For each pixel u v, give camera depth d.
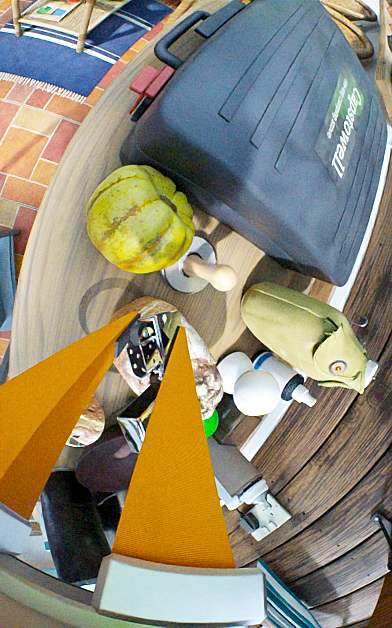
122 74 0.116
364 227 0.254
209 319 0.322
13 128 0.450
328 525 0.292
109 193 0.123
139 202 0.125
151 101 0.105
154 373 0.114
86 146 0.144
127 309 0.218
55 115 0.528
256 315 0.288
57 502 0.218
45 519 0.192
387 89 0.187
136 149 0.129
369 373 0.202
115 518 0.283
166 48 0.096
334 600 0.174
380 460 0.272
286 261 0.302
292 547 0.323
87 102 0.567
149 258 0.150
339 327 0.194
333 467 0.338
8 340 0.841
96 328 0.233
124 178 0.124
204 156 0.110
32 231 0.155
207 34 0.074
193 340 0.194
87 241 0.190
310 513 0.333
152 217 0.129
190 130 0.093
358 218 0.233
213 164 0.117
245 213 0.187
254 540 0.400
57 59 0.342
